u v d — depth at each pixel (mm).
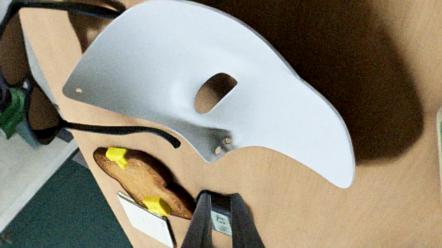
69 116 401
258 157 273
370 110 189
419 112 172
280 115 223
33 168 2557
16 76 251
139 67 220
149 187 400
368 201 244
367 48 164
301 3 165
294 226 323
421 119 175
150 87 231
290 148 237
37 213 2298
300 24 173
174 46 206
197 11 145
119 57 212
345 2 153
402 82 166
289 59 193
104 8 227
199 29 170
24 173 2524
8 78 237
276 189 292
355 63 173
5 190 2415
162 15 174
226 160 298
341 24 162
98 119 366
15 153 2659
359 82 180
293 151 236
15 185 2447
